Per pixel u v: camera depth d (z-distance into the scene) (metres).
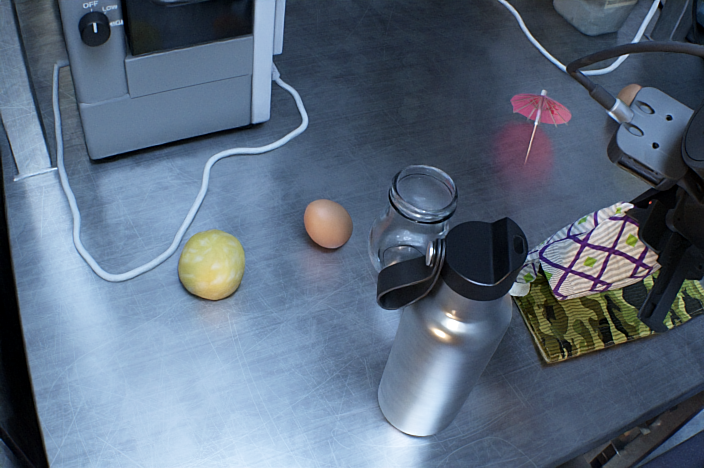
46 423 0.541
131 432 0.548
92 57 0.609
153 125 0.707
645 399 0.622
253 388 0.588
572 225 0.553
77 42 0.589
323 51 0.888
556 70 0.928
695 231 0.403
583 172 0.805
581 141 0.840
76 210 0.674
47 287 0.622
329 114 0.812
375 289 0.667
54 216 0.674
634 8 1.082
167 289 0.639
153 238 0.673
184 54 0.653
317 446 0.562
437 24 0.960
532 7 1.028
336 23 0.931
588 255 0.532
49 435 0.535
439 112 0.838
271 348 0.614
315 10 0.946
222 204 0.709
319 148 0.775
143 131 0.707
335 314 0.644
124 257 0.655
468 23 0.972
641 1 1.103
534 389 0.618
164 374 0.585
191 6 0.745
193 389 0.580
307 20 0.929
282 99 0.820
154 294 0.633
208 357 0.601
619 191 0.793
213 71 0.685
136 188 0.709
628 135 0.371
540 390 0.618
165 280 0.644
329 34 0.913
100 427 0.547
